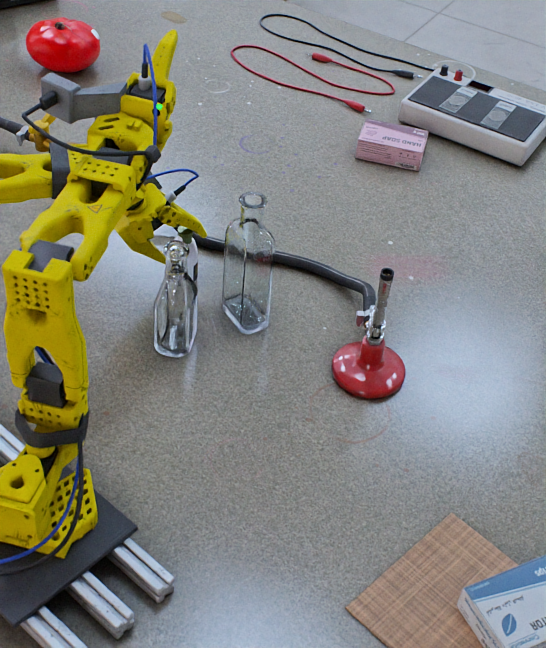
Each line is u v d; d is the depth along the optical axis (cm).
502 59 346.1
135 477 95.7
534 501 97.0
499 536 93.7
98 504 89.8
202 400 103.7
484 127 140.5
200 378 106.0
